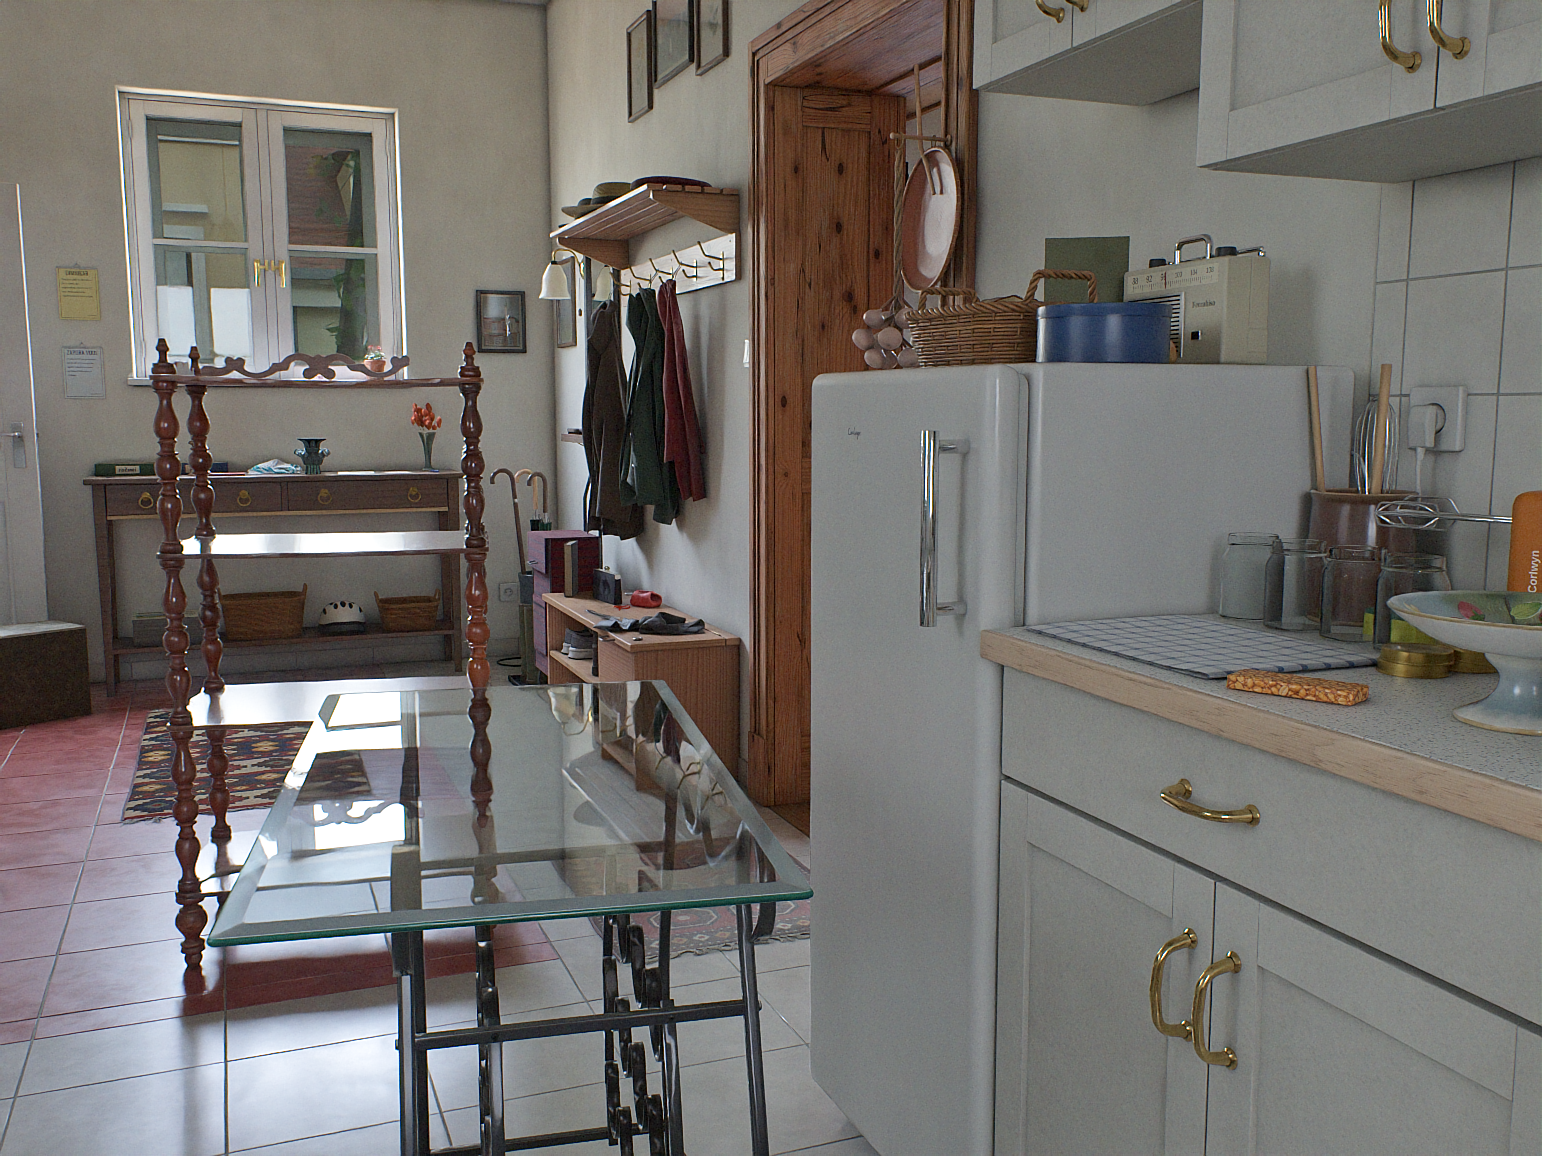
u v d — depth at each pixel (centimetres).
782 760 405.1
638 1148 219.2
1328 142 153.1
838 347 397.3
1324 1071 122.2
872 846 200.0
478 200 622.7
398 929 105.3
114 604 581.9
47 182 559.5
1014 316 189.7
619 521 515.4
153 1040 257.1
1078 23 191.2
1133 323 172.5
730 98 411.9
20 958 295.4
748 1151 218.4
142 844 371.5
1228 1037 132.7
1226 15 163.7
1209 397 175.8
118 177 568.6
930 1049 186.0
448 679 330.0
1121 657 147.9
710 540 448.1
